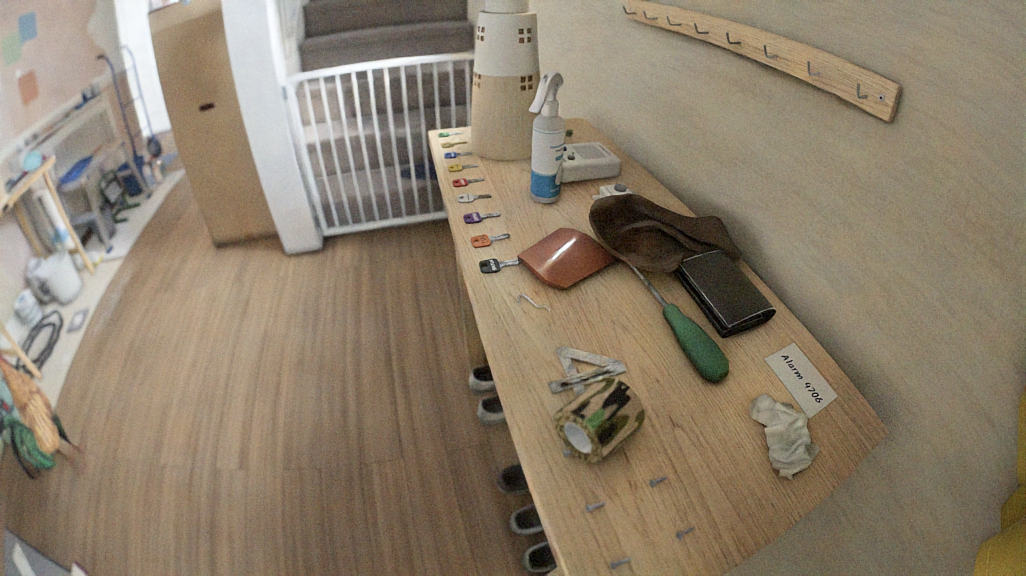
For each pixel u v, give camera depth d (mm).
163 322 1213
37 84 1057
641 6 605
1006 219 137
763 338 365
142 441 768
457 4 2143
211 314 1297
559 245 472
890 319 273
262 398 1034
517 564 707
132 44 2585
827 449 244
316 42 1815
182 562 500
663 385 328
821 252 369
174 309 1284
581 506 239
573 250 464
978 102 152
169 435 827
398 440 987
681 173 623
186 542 559
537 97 488
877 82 251
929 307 225
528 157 705
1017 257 124
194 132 1342
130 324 1161
